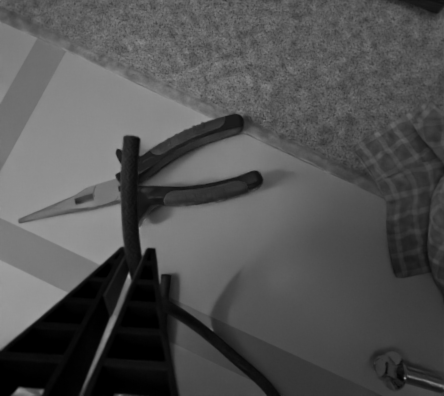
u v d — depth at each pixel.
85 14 0.270
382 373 0.213
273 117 0.254
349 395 0.228
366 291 0.238
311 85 0.257
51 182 0.255
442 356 0.230
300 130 0.252
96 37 0.267
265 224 0.246
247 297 0.239
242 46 0.263
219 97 0.257
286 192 0.249
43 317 0.118
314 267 0.241
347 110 0.254
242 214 0.248
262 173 0.252
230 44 0.264
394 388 0.210
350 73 0.258
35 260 0.246
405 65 0.258
